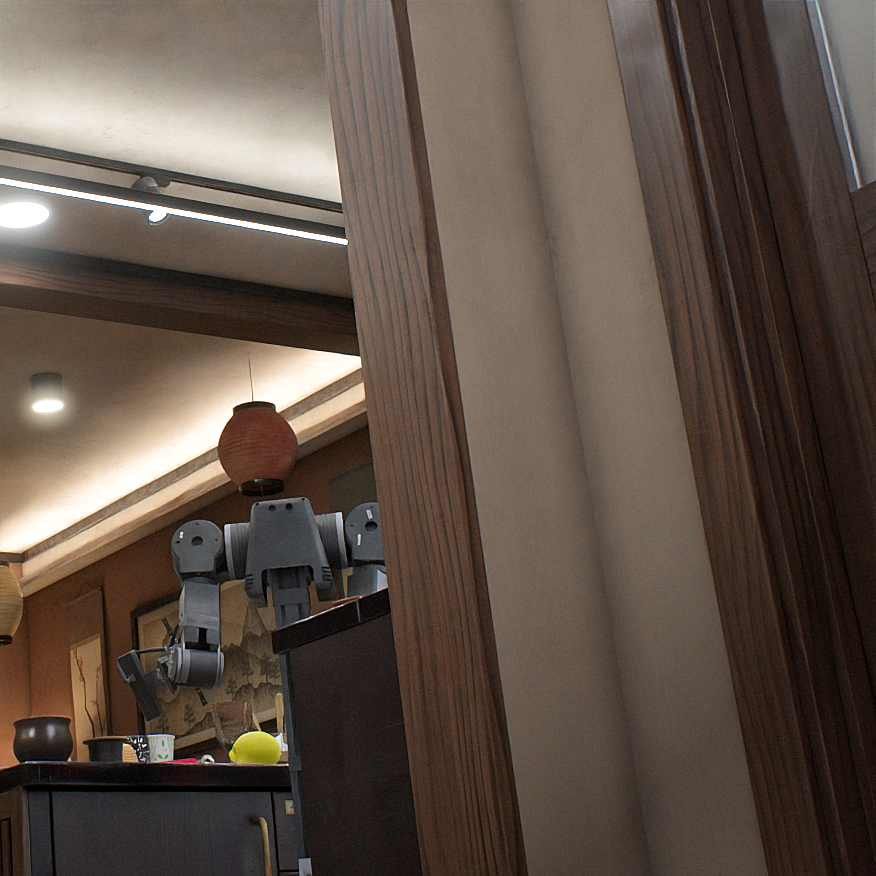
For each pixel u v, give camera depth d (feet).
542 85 6.617
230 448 22.575
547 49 6.618
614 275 6.187
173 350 23.117
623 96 6.259
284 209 19.432
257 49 16.267
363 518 10.860
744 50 6.094
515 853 5.482
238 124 17.566
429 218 6.226
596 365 6.206
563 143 6.484
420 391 6.087
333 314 21.774
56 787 10.838
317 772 7.577
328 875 7.429
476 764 5.628
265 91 16.994
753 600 5.464
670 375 5.916
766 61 6.007
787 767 5.284
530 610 5.846
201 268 20.748
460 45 6.611
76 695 29.605
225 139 17.838
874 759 5.260
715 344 5.715
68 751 11.005
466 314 6.160
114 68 16.405
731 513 5.576
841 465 5.556
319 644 7.677
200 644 10.687
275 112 17.392
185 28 15.847
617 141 6.256
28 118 17.163
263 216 17.889
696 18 6.129
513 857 5.473
